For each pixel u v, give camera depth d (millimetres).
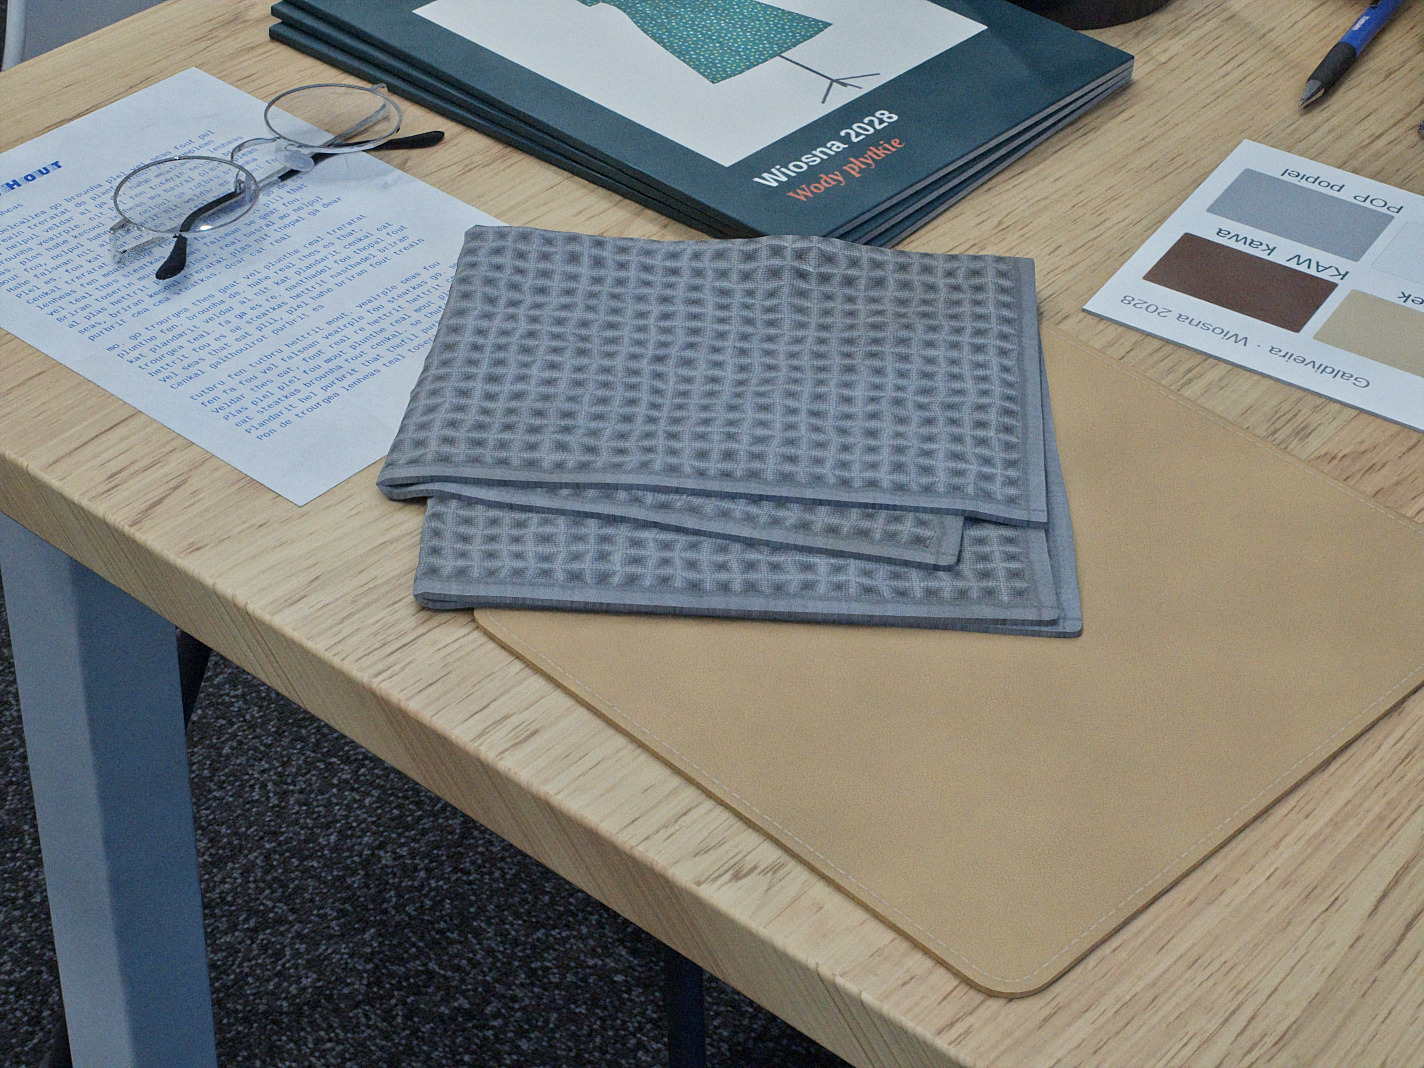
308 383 908
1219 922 731
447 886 1752
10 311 933
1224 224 1015
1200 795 767
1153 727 789
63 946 1249
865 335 925
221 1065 1626
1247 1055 695
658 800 758
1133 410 915
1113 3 1132
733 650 807
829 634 815
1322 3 1166
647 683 793
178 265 947
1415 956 725
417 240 981
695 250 959
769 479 857
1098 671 807
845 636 814
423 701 786
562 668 797
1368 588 845
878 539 839
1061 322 960
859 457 868
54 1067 1591
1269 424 916
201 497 857
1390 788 777
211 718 1867
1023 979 708
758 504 851
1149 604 833
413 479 855
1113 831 754
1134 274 984
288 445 880
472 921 1729
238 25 1104
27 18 1187
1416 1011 709
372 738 803
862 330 928
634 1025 1667
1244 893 740
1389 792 775
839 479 859
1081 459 891
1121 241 1005
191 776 1821
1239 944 725
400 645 805
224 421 889
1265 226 1015
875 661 806
